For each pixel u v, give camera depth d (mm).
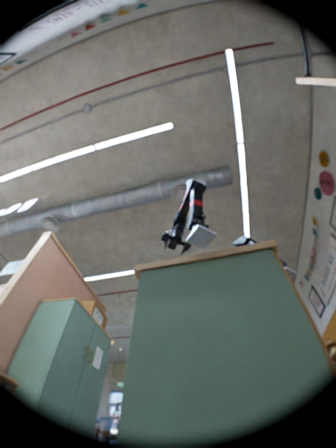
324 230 3370
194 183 1056
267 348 507
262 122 3082
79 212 3596
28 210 4067
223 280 730
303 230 4171
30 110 3023
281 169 3491
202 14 2333
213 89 2858
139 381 520
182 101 2962
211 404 434
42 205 3995
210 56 2623
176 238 1106
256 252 795
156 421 428
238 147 2987
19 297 1795
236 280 715
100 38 2510
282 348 495
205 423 401
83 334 1931
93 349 2017
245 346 528
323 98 2578
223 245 4463
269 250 785
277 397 404
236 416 397
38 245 2260
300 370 436
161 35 2495
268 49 2525
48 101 2958
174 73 2758
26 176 3653
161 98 2945
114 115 3084
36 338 1656
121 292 5274
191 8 2295
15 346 1596
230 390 450
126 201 3455
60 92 2892
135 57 2650
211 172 3238
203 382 482
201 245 837
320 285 3755
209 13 2321
